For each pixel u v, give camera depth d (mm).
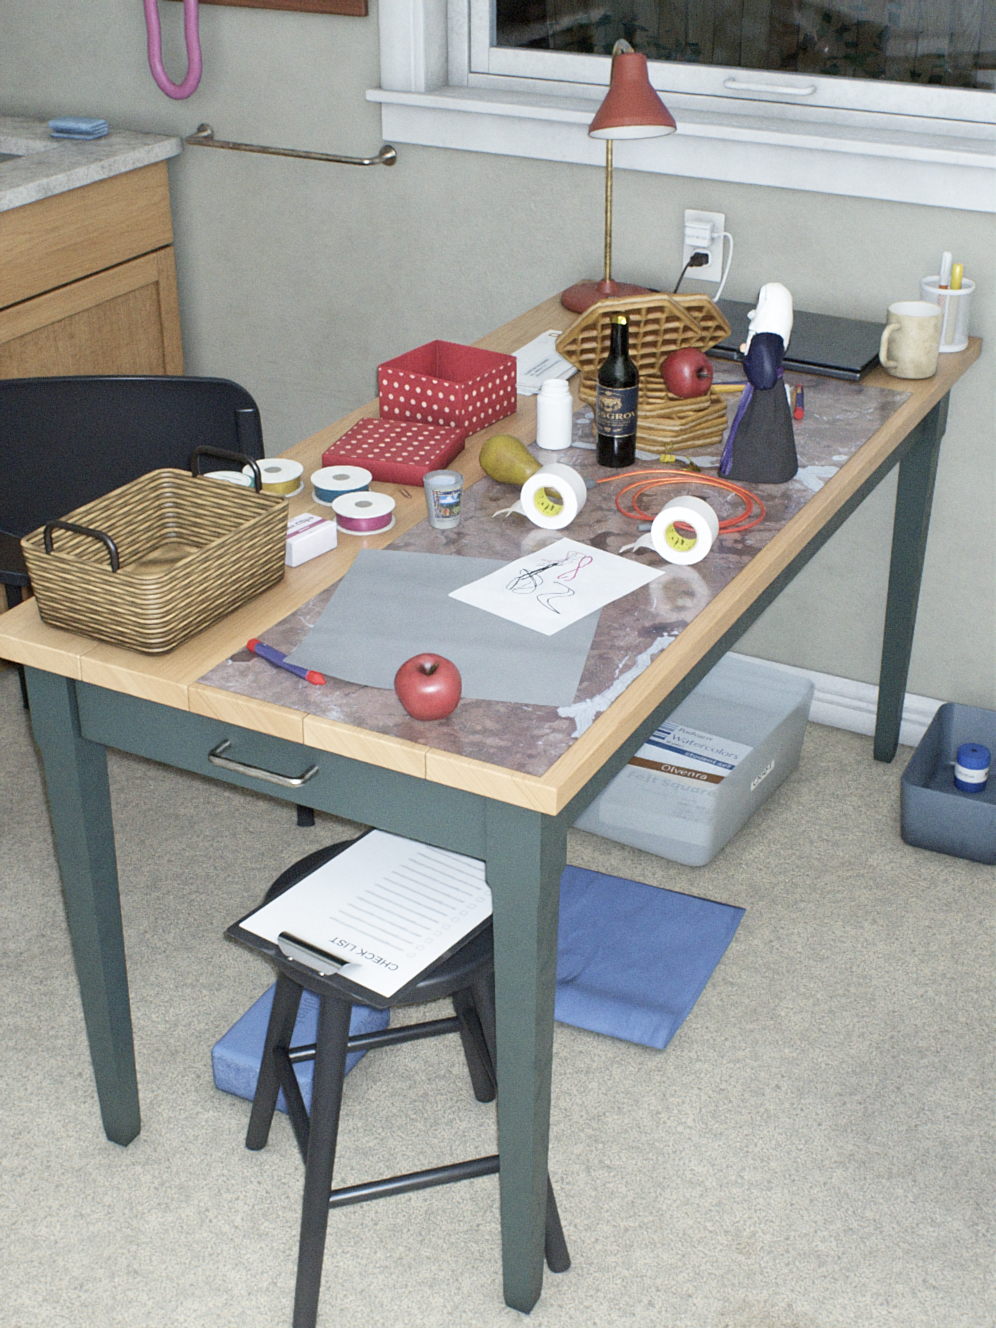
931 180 2772
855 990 2596
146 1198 2236
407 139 3174
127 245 3370
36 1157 2298
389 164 3221
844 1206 2224
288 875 2068
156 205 3419
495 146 3099
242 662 1884
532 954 1818
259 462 2317
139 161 3318
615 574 2071
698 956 2653
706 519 2066
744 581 2060
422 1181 2041
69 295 3258
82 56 3447
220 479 2067
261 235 3425
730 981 2615
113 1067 2247
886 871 2860
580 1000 2534
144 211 3392
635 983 2597
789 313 2224
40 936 2709
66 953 2673
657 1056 2470
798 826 2974
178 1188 2251
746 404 2275
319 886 2042
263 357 3545
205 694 1833
